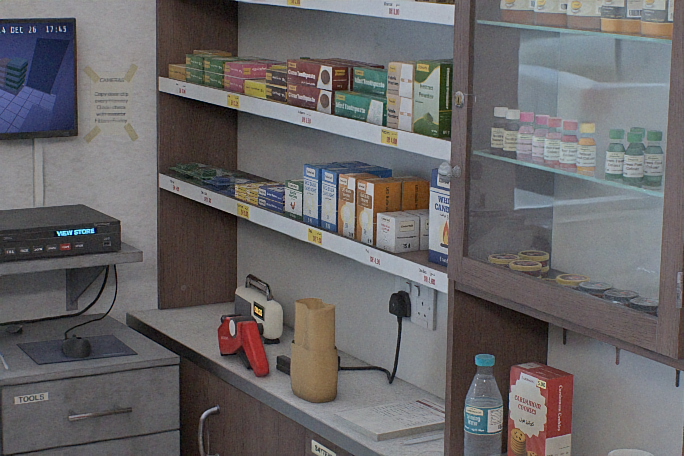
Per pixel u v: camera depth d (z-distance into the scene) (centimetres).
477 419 272.2
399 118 295.5
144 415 351.5
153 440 353.6
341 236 316.1
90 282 374.7
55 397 340.7
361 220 310.1
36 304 383.1
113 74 382.8
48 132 371.0
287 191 336.0
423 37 320.9
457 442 286.5
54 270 383.9
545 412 272.0
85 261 358.3
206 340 367.0
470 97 269.8
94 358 350.0
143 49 385.6
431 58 319.0
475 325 284.2
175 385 354.0
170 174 388.6
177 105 388.2
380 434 297.6
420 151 286.3
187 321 384.1
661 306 231.0
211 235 398.4
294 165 372.6
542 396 272.3
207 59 364.5
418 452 291.8
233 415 344.6
